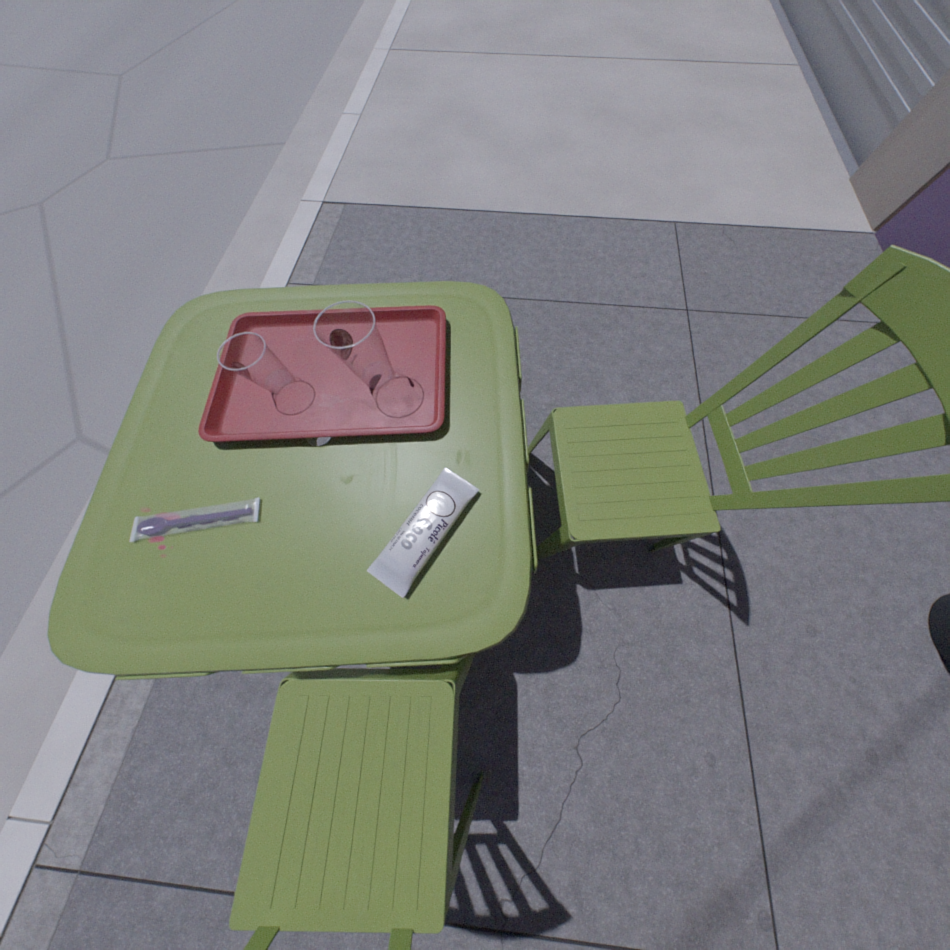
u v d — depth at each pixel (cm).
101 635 37.1
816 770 87.8
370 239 161.9
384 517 41.6
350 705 56.9
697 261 155.4
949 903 78.7
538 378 132.5
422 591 38.4
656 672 96.0
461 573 39.1
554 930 77.5
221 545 40.4
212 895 79.9
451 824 53.2
